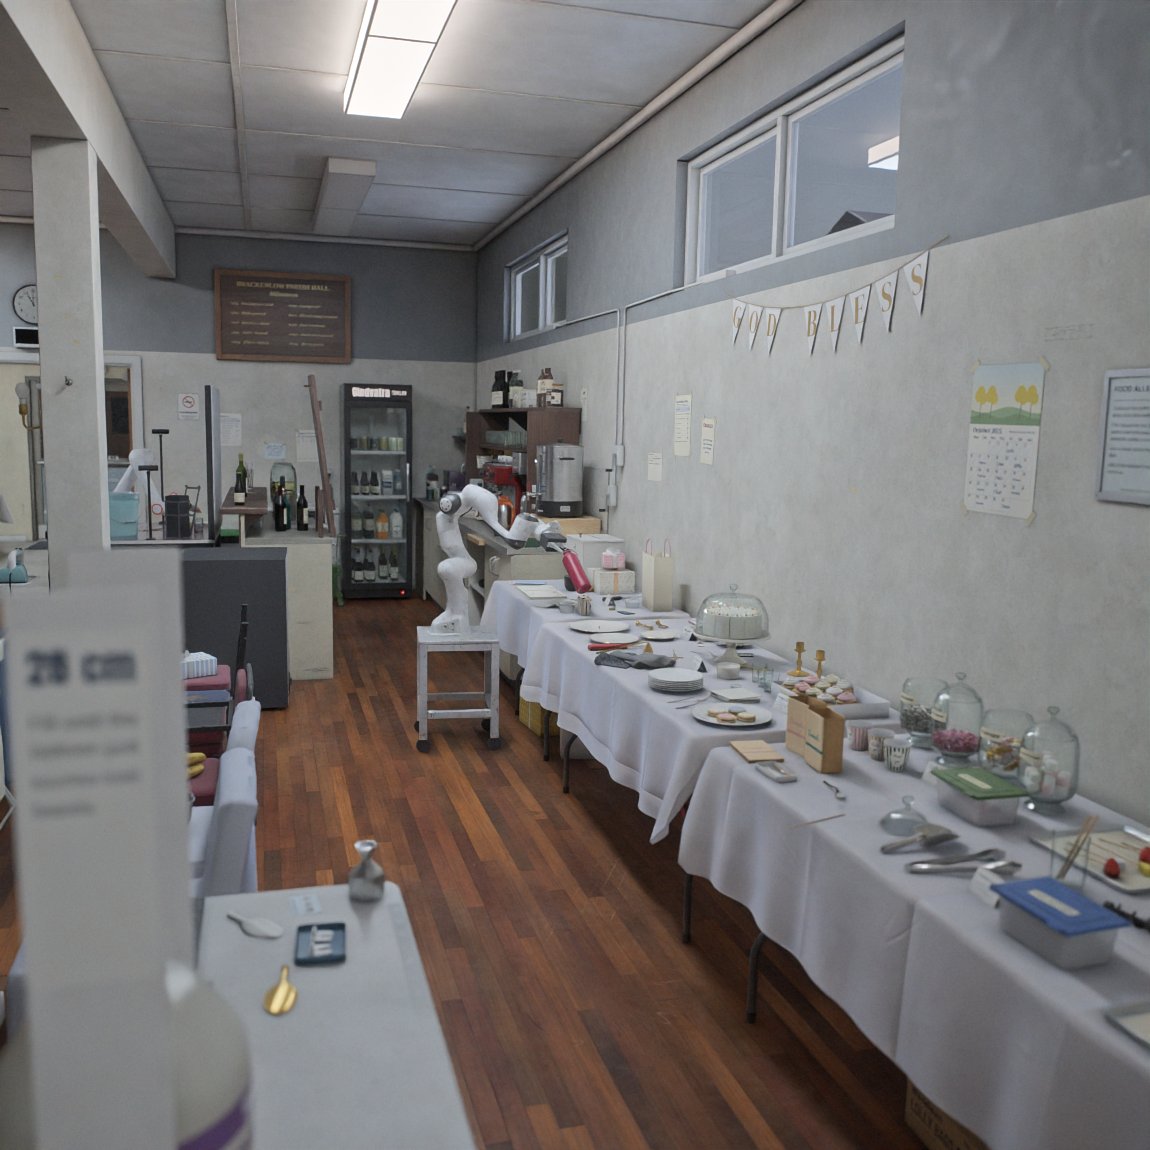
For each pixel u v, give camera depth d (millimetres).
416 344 10162
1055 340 2791
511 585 5937
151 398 9578
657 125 5547
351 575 9646
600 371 6569
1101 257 2629
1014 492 2956
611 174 6288
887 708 3369
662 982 3172
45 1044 880
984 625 3095
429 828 4337
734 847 2831
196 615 5838
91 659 848
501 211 8496
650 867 4001
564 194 7264
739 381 4658
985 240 3053
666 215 5451
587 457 6868
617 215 6197
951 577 3241
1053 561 2816
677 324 5338
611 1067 2744
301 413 9959
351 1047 1539
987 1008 1862
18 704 837
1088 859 2262
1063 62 2735
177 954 1187
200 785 3465
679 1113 2564
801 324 4111
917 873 2185
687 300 5206
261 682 5974
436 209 8466
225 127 6144
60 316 4795
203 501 9827
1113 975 1782
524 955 3317
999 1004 1833
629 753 3680
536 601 5424
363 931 1892
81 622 842
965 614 3179
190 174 7380
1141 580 2530
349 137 6338
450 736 5611
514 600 5599
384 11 4095
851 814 2515
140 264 8642
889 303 3522
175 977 1031
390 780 4905
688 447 5229
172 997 999
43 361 4802
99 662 850
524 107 5664
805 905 2484
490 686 5692
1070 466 2749
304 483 10057
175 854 1171
